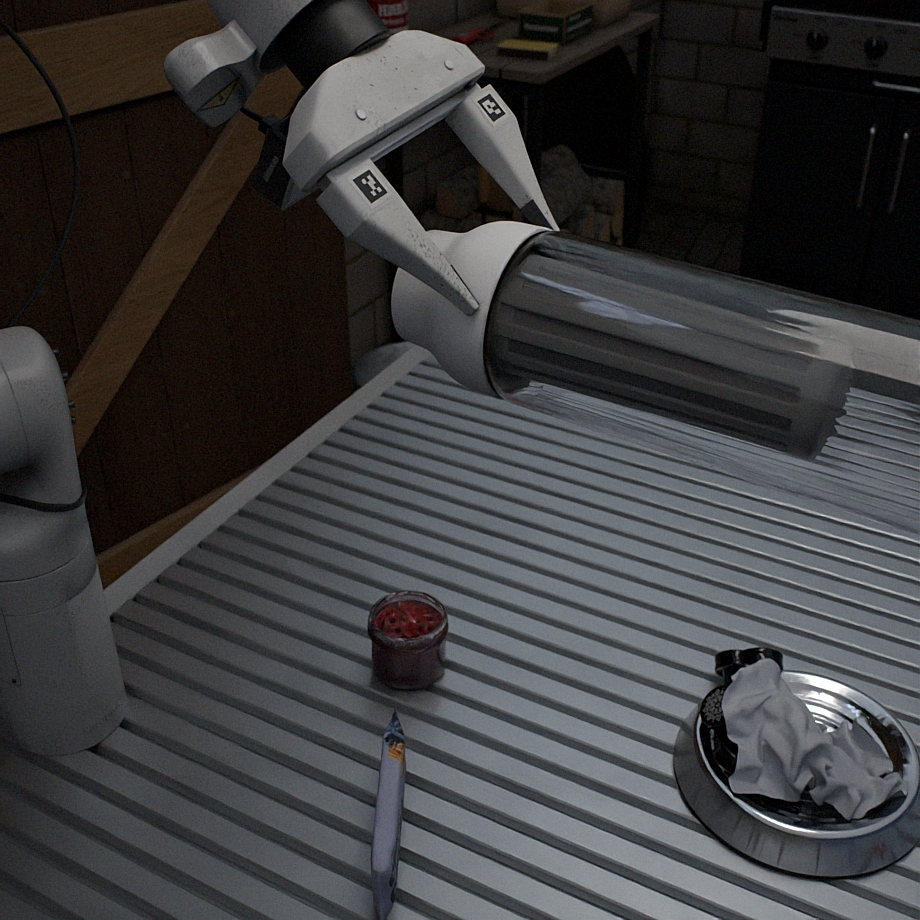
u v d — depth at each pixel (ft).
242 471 6.350
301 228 6.034
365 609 3.325
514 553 3.512
